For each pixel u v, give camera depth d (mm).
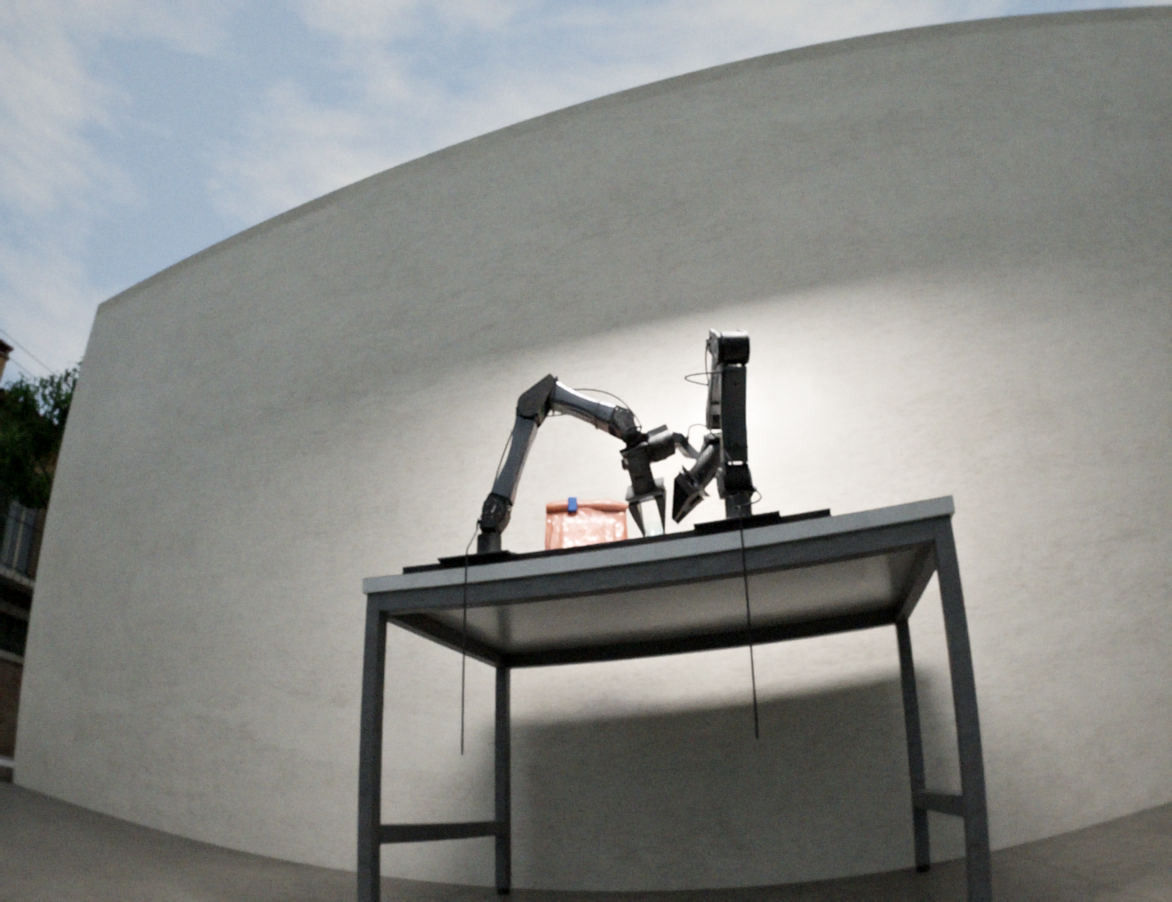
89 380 4241
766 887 1973
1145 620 1867
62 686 3345
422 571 1683
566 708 2437
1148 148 2390
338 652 2811
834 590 1808
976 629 2079
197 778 2822
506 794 2211
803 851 2022
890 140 2819
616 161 3251
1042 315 2343
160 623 3214
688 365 2755
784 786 2116
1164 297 2179
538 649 2321
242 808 2695
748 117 3101
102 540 3606
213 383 3678
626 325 2910
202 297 4013
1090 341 2243
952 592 1295
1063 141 2543
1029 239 2458
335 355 3404
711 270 2873
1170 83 2444
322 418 3287
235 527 3245
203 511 3363
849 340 2573
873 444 2410
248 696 2882
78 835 1939
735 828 2117
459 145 3659
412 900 1878
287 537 3110
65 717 3257
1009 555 2118
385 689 2684
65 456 4059
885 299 2581
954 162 2683
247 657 2956
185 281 4157
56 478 4022
